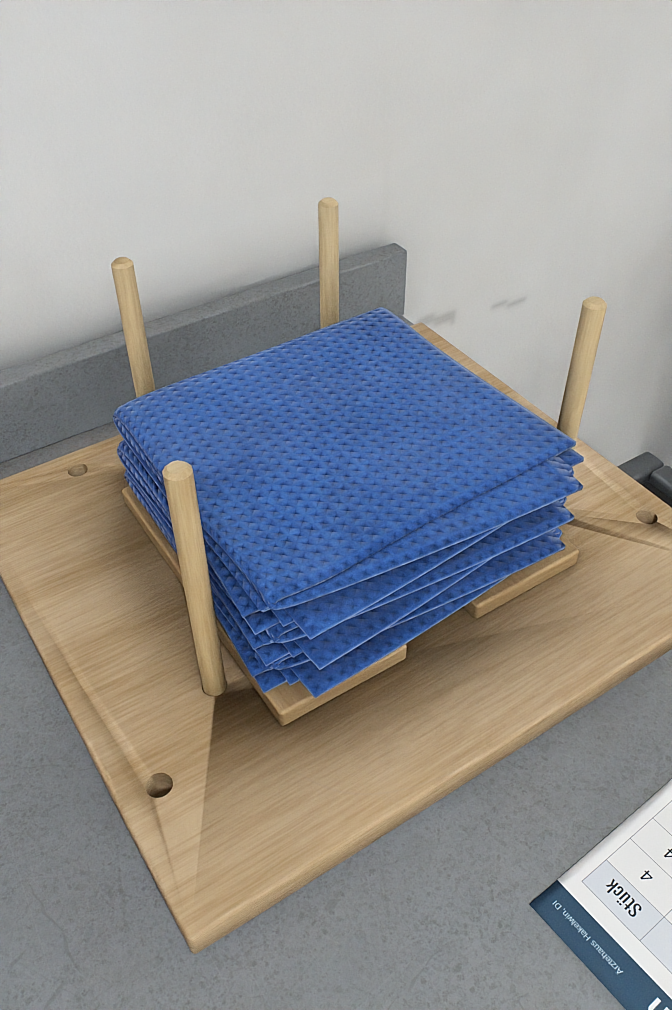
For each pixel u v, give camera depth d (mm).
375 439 465
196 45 540
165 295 634
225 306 641
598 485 548
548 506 461
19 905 388
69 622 472
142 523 516
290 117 606
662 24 747
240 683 443
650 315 1004
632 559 502
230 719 428
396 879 396
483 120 701
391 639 440
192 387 500
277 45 569
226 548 406
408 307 779
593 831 411
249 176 615
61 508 536
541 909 384
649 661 467
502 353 893
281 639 397
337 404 488
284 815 391
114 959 371
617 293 943
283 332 679
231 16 541
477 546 441
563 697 435
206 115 571
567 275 877
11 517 531
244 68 566
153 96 544
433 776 404
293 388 499
